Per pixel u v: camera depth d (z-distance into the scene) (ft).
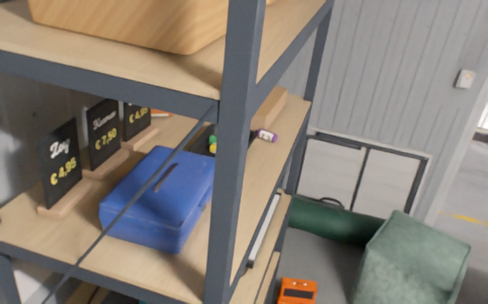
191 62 1.896
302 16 3.016
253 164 3.575
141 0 1.857
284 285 6.589
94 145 3.033
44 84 3.133
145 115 3.690
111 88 1.786
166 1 1.824
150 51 1.958
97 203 2.896
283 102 4.618
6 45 1.840
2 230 2.572
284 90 4.591
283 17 2.913
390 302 6.790
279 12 3.039
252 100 1.710
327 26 4.462
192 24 1.879
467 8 7.391
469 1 7.328
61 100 3.395
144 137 3.634
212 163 3.007
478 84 7.931
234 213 1.930
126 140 3.510
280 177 3.535
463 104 8.180
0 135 2.868
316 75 4.748
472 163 12.849
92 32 2.022
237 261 2.584
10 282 2.848
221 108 1.672
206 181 2.824
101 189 3.034
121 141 3.529
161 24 1.888
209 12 2.010
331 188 9.650
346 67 8.474
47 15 2.051
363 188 9.462
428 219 9.565
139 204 2.518
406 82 8.285
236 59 1.556
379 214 9.580
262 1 1.471
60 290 4.069
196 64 1.881
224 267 2.097
